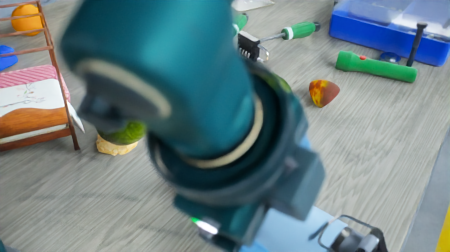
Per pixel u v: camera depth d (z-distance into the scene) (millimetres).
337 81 821
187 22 117
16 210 546
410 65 860
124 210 549
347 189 586
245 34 869
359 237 416
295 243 421
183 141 167
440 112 742
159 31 112
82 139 665
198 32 120
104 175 600
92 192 574
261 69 192
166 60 113
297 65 870
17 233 516
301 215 214
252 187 176
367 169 620
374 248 434
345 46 945
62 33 121
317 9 1119
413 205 564
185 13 117
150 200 564
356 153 648
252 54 862
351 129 697
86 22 115
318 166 210
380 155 646
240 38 876
